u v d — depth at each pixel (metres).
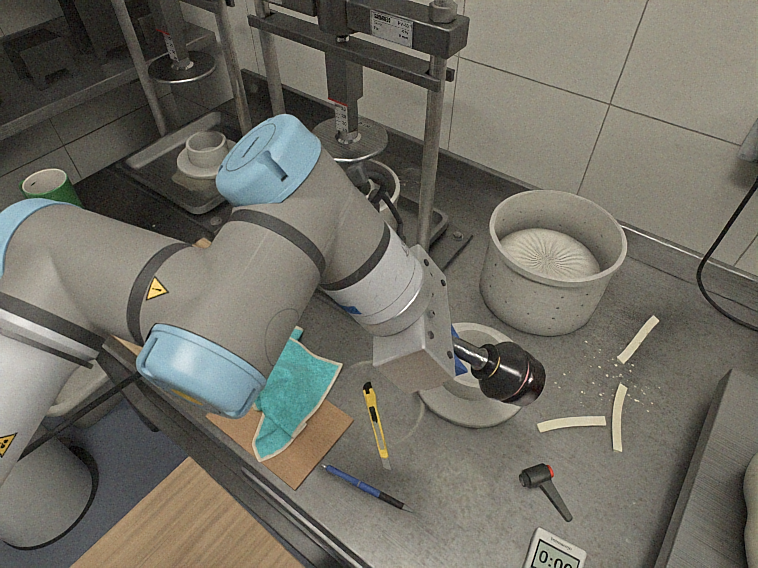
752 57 0.692
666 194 0.879
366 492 0.682
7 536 1.332
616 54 0.792
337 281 0.322
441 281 0.416
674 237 0.918
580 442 0.729
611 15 0.763
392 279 0.332
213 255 0.265
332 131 0.829
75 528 1.455
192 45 1.279
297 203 0.279
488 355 0.427
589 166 0.934
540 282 0.760
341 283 0.324
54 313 0.267
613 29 0.773
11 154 1.360
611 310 0.888
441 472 0.700
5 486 1.195
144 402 1.497
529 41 0.861
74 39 1.193
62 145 1.457
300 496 0.678
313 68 1.208
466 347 0.419
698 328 0.863
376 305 0.338
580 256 0.861
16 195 1.417
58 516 1.387
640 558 0.630
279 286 0.263
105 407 1.664
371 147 0.799
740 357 0.824
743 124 0.746
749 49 0.689
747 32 0.679
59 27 1.302
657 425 0.746
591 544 0.640
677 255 0.912
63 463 1.378
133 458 1.590
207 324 0.243
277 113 0.879
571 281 0.740
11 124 1.031
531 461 0.710
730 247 0.868
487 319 0.874
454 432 0.738
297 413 0.731
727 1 0.672
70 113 1.435
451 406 0.752
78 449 1.600
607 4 0.758
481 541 0.642
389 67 0.661
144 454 1.599
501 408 0.751
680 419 0.753
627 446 0.725
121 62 1.198
